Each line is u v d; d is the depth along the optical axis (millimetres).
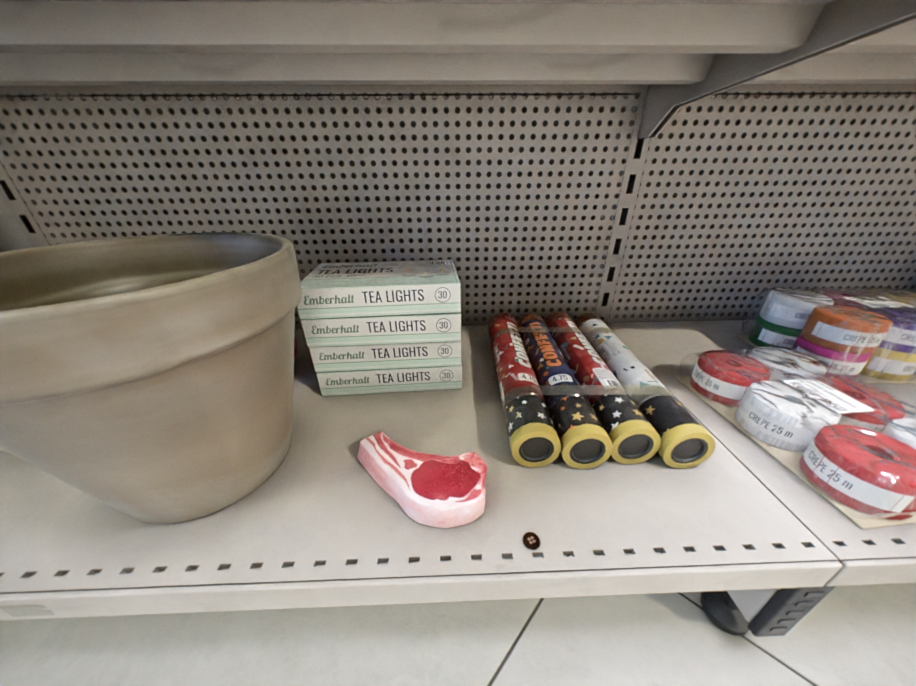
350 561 261
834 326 446
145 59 342
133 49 265
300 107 472
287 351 294
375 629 358
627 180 532
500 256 585
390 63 351
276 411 299
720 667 329
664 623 361
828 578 260
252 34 253
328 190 525
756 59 309
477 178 524
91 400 185
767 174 534
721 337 594
